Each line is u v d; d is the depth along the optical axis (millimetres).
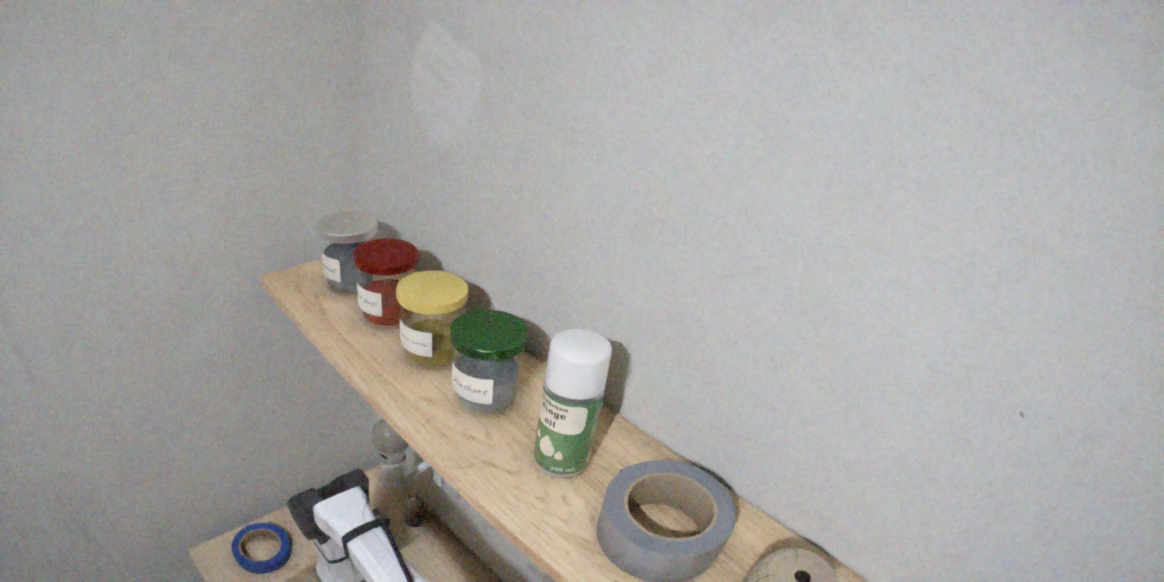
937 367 433
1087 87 300
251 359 1016
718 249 547
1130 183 299
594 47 567
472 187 773
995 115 349
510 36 639
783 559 470
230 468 1088
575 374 542
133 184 741
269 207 909
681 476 574
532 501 587
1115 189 307
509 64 655
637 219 602
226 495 1109
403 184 890
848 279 467
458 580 1111
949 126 374
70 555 895
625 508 534
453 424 665
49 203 666
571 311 716
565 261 696
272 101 828
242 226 892
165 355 893
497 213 754
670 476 575
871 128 415
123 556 985
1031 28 312
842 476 524
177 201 799
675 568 505
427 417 669
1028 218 354
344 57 869
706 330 586
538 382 742
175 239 823
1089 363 347
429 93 775
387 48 812
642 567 511
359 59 874
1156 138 278
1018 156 347
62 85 611
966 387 420
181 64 709
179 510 1041
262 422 1095
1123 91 284
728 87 485
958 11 341
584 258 673
